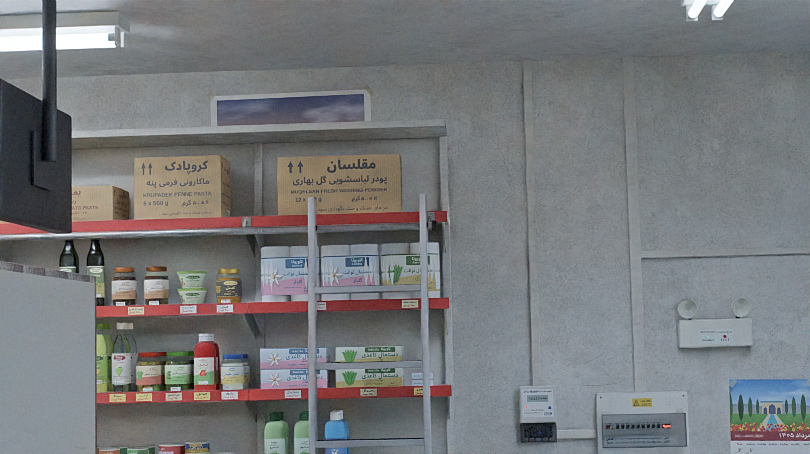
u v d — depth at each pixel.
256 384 4.987
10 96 2.894
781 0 4.221
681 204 4.969
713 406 4.903
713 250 4.933
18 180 2.929
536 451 4.926
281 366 4.729
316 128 4.766
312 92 5.081
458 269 4.997
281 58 4.904
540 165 5.011
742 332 4.860
